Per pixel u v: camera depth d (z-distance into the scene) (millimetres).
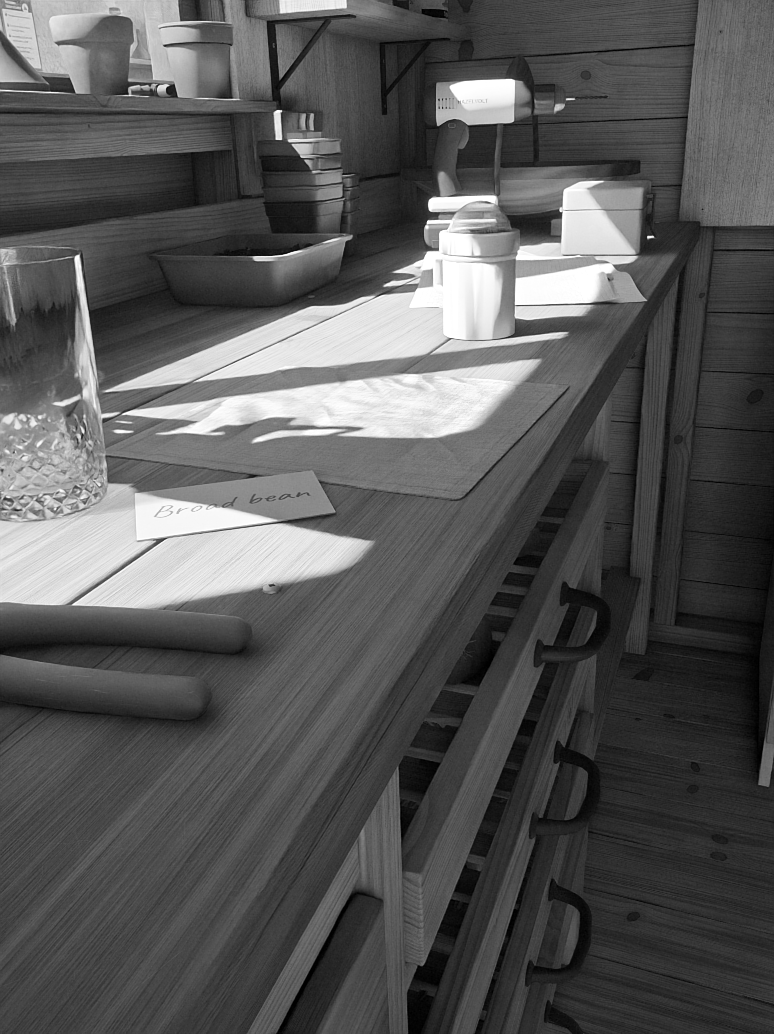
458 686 693
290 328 899
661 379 1782
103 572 403
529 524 500
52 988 207
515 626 669
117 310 1024
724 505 1967
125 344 853
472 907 636
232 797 263
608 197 1275
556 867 922
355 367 741
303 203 1231
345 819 280
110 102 936
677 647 2038
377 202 1763
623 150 1782
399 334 855
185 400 664
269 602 372
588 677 1101
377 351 792
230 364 771
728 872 1429
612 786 1619
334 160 1252
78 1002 203
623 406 1964
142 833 251
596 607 747
